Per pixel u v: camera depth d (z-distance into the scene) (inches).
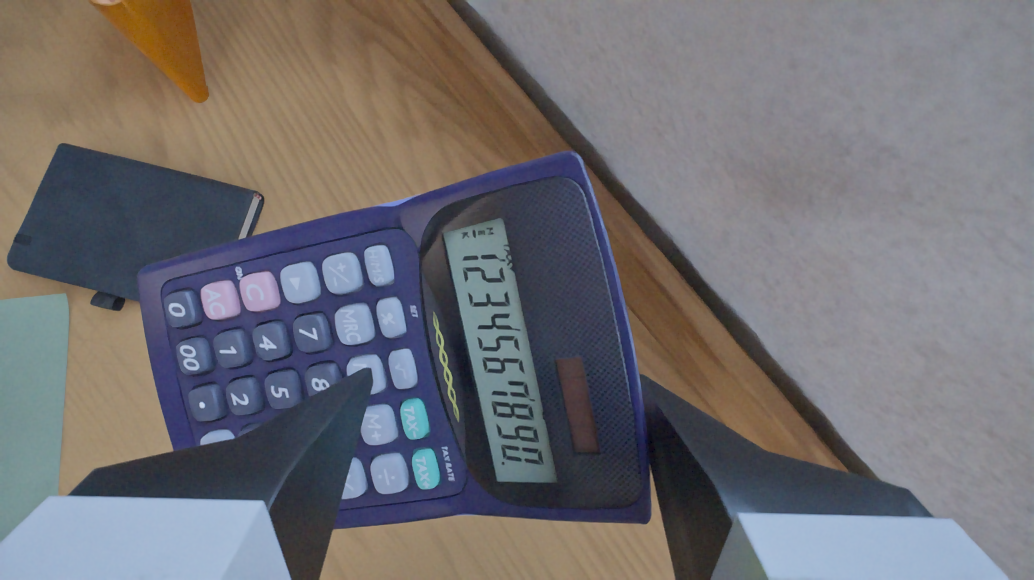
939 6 4.27
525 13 10.06
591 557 11.78
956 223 5.36
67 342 12.31
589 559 11.77
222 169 13.35
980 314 5.82
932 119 4.90
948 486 8.38
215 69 13.92
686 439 4.00
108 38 13.99
